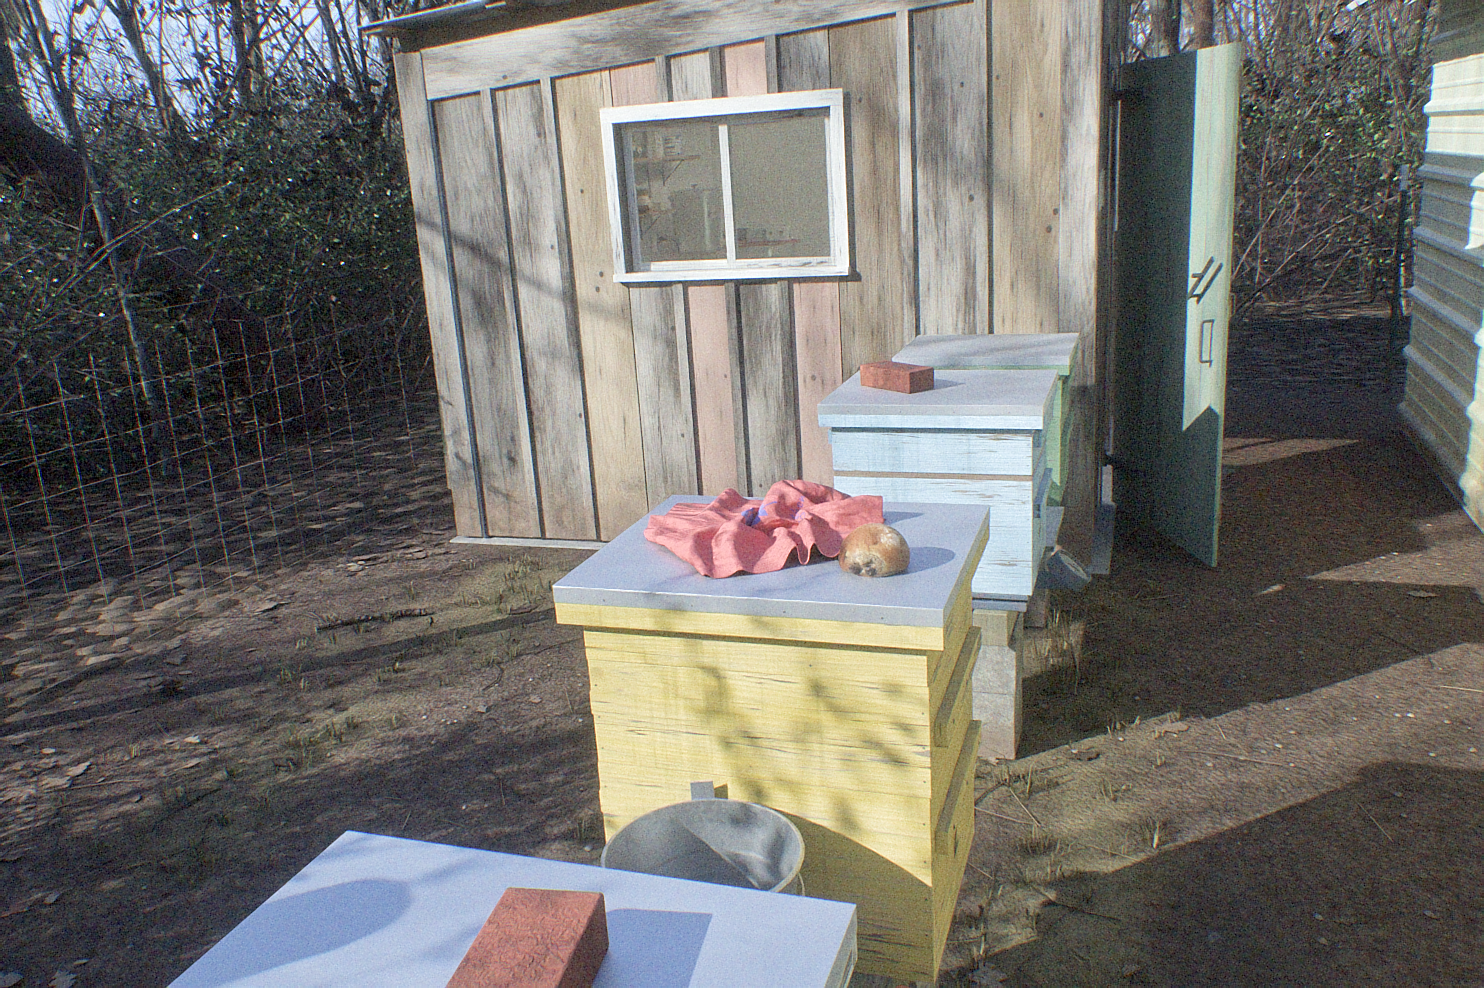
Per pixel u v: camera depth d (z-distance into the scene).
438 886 1.175
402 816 3.214
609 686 1.766
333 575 5.215
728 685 1.701
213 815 3.284
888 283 4.640
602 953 1.045
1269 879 2.703
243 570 5.013
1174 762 3.227
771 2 4.468
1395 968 2.396
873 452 3.067
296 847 3.099
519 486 5.437
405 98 5.053
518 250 5.109
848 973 1.086
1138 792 3.093
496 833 3.101
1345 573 4.472
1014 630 3.189
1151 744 3.330
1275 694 3.569
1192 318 4.546
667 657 1.719
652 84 4.720
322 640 4.489
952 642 1.791
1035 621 4.164
